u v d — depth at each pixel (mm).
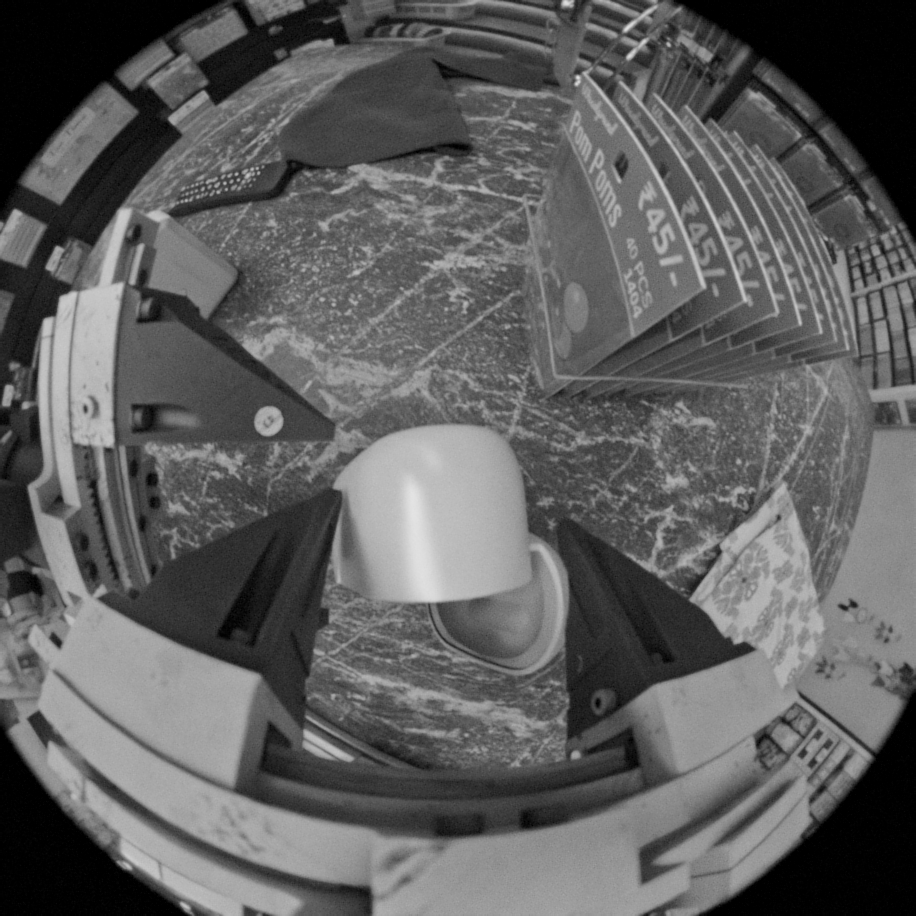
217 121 241
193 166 246
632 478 247
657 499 247
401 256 246
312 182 244
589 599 78
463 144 234
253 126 241
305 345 251
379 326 249
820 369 231
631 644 57
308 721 252
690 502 246
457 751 262
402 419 251
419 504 77
